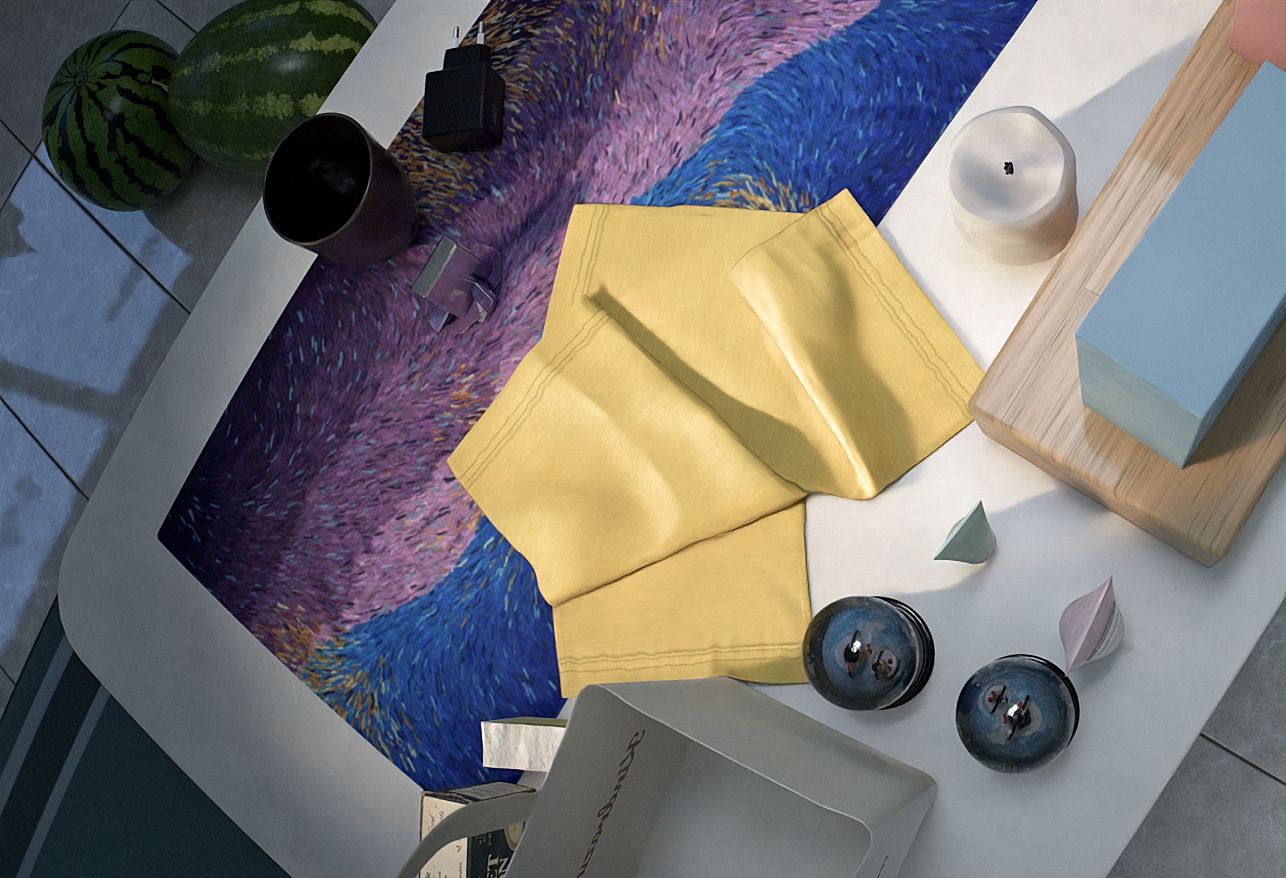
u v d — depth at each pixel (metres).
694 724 0.579
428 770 0.752
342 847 0.741
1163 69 0.844
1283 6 0.670
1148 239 0.561
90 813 1.441
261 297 0.821
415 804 0.748
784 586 0.776
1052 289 0.722
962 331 0.810
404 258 0.824
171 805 1.447
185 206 1.631
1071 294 0.721
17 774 1.449
